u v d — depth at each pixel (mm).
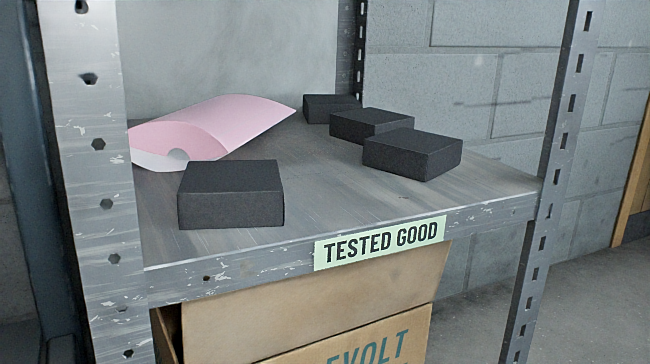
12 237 698
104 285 304
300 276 435
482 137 1071
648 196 1495
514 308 577
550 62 1092
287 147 593
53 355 667
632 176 1399
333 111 705
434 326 1092
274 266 362
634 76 1258
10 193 679
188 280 333
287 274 370
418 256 512
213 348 425
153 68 699
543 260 516
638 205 1484
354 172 513
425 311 574
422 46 919
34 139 609
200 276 336
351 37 827
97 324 310
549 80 1110
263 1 739
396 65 906
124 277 308
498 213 460
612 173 1358
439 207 430
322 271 447
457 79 984
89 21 252
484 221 455
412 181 492
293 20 771
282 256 362
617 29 1163
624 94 1263
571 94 471
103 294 305
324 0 784
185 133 521
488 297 1209
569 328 1096
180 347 697
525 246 550
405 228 406
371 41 865
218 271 342
